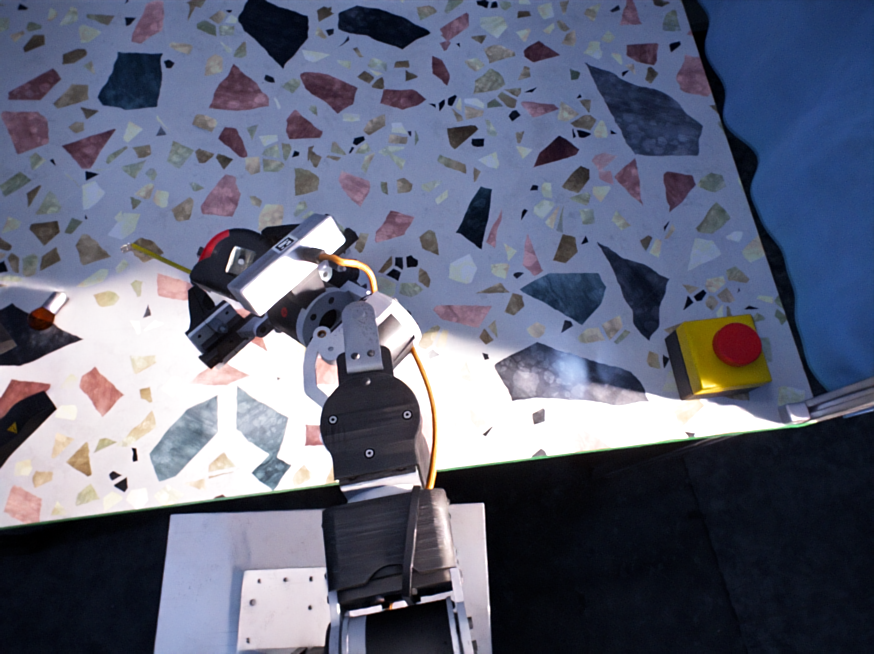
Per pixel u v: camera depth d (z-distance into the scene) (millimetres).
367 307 430
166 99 731
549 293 647
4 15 773
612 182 693
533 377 616
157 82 739
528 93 735
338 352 421
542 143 711
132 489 580
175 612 812
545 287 650
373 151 707
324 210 681
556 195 688
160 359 622
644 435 597
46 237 669
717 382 560
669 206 683
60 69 745
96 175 695
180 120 721
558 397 610
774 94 639
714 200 685
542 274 655
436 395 610
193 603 816
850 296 555
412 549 352
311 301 470
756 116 674
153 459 589
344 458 371
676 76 743
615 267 658
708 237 670
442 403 607
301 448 592
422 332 633
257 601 807
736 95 693
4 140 711
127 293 647
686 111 726
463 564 832
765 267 658
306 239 444
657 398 609
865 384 509
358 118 722
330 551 356
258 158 704
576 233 671
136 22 770
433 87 738
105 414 604
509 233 671
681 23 771
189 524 849
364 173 697
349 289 491
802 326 626
